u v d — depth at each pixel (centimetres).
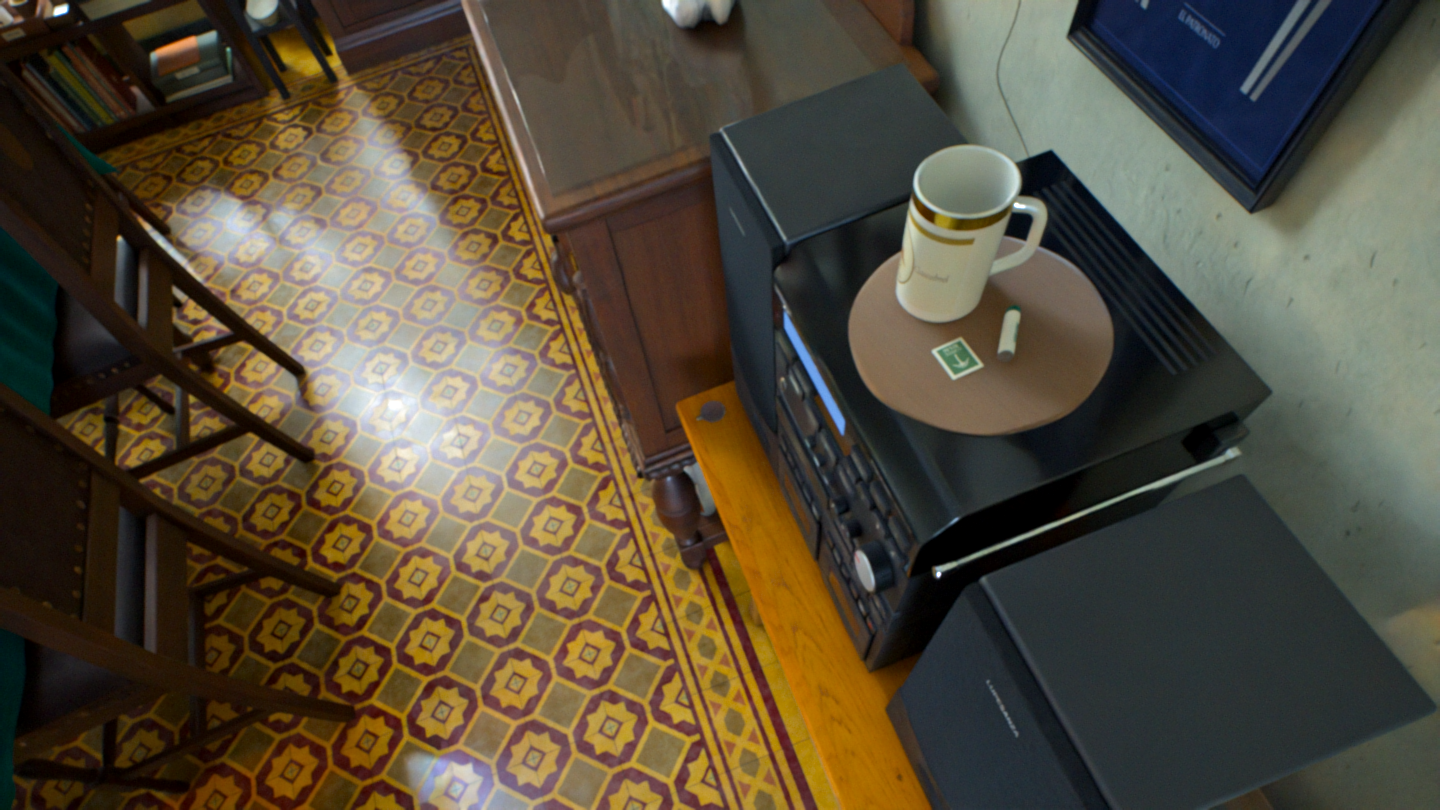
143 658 102.4
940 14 67.2
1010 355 41.3
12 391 93.7
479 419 175.2
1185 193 48.5
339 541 164.9
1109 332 42.0
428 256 202.2
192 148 238.5
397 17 237.6
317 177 223.7
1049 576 36.2
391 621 154.5
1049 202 47.1
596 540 156.9
